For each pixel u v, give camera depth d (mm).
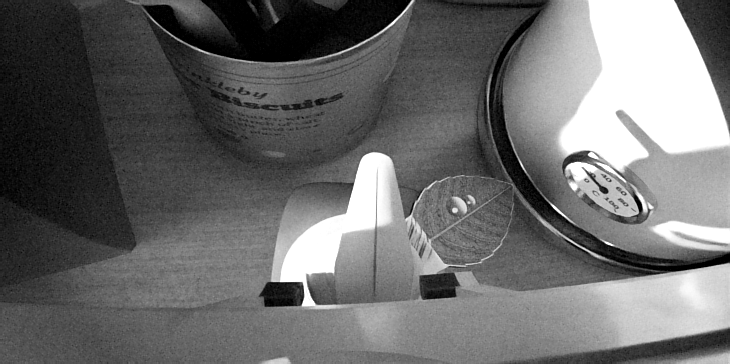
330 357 64
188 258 275
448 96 353
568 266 305
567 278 301
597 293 115
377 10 306
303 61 187
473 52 373
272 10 283
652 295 111
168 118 315
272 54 252
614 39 215
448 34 378
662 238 250
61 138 222
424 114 343
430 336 98
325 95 222
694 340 89
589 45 226
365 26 332
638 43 207
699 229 226
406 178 320
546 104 262
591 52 225
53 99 230
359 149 325
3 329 93
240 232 288
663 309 103
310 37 240
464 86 358
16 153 169
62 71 260
